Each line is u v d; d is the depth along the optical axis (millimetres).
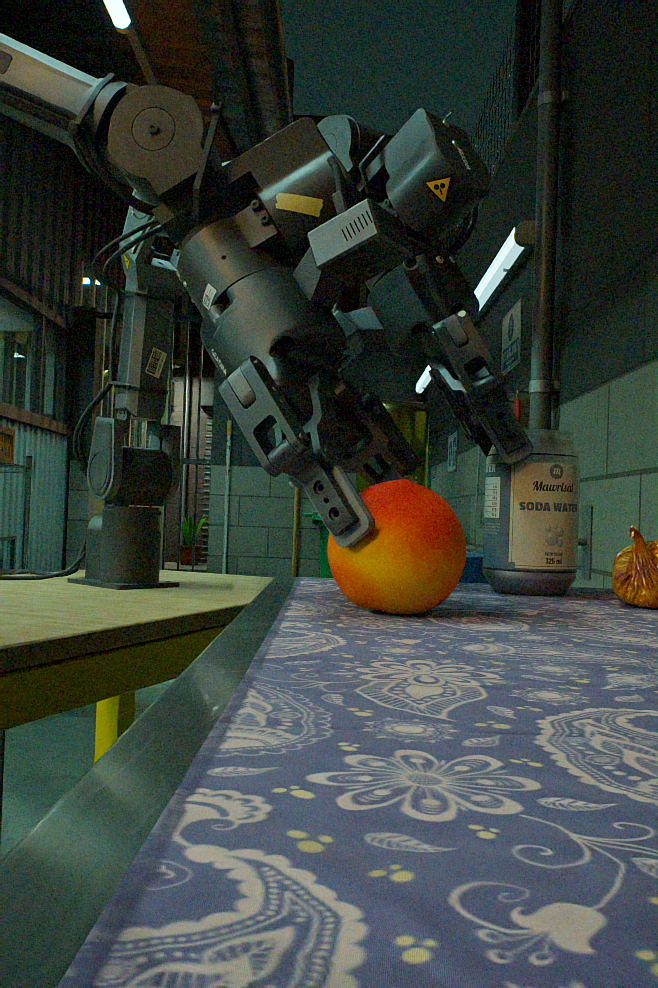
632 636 400
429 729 210
